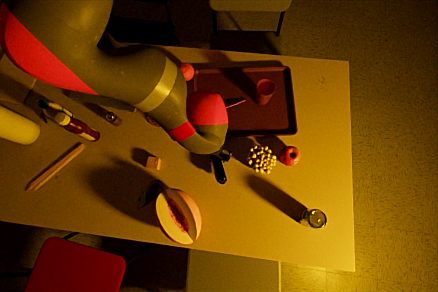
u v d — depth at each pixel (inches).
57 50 15.18
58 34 14.71
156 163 37.07
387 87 71.82
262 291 42.91
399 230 60.97
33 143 40.11
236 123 39.52
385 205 62.74
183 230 32.73
